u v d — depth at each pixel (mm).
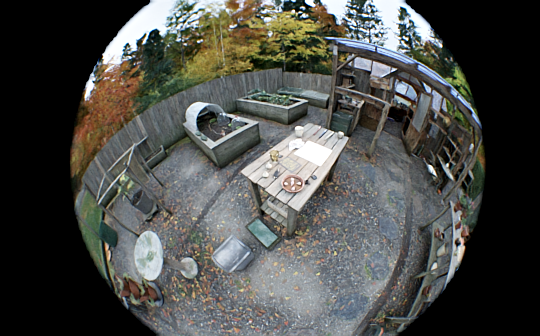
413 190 1602
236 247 910
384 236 1191
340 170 2160
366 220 1432
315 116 3926
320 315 630
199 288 837
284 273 1077
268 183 988
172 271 904
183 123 3121
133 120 1770
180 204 1726
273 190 939
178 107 2829
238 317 630
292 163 1136
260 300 831
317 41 10394
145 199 1344
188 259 1060
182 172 2286
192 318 443
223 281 968
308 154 1221
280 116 3424
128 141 1830
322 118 3825
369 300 601
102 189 1090
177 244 1226
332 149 1270
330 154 1212
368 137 2997
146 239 626
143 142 2292
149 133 2374
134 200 1219
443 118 1162
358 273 935
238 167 2324
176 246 1201
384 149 2598
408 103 3586
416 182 1728
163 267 899
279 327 547
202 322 445
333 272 1016
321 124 3492
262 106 3632
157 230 1310
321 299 792
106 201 1231
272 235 1363
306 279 1004
